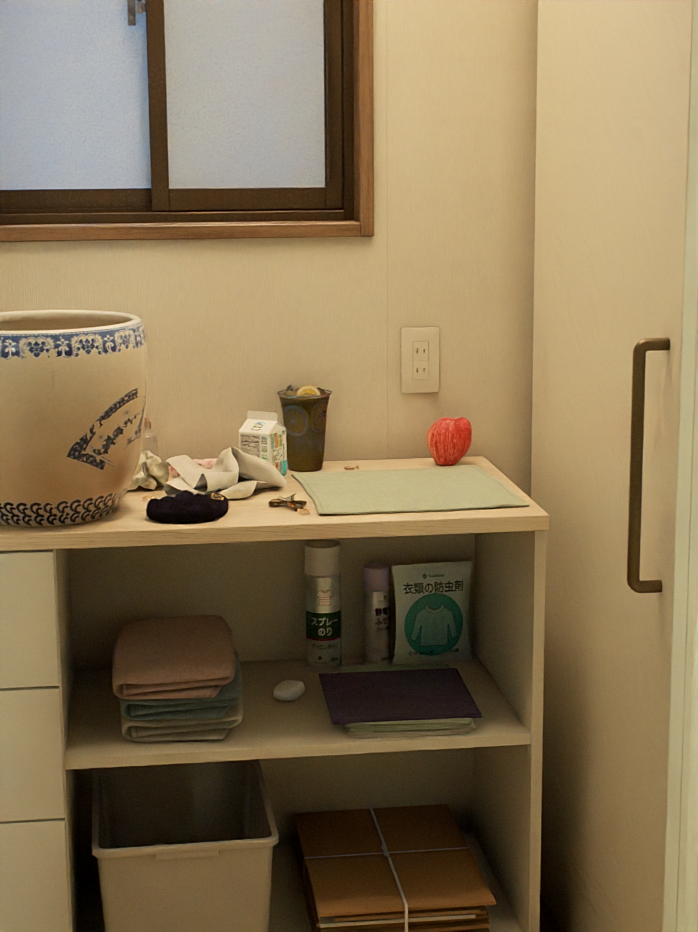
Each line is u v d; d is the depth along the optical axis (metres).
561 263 2.785
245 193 2.980
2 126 2.938
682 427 2.210
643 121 2.317
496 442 3.056
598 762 2.657
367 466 2.958
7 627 2.495
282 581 3.031
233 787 3.042
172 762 2.600
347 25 2.946
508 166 2.961
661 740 2.327
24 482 2.452
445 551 3.062
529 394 3.047
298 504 2.639
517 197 2.973
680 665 2.275
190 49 2.928
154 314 2.928
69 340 2.413
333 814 3.092
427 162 2.940
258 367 2.971
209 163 2.971
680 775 2.307
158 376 2.950
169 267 2.916
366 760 3.120
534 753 2.668
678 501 2.229
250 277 2.938
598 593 2.625
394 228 2.955
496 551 2.881
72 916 2.657
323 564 2.943
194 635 2.802
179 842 3.040
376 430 3.022
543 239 2.902
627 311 2.422
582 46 2.614
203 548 3.000
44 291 2.895
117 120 2.962
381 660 3.010
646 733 2.396
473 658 3.059
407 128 2.924
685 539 2.241
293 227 2.919
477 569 3.050
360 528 2.536
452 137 2.937
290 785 3.110
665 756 2.311
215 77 2.943
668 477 2.258
